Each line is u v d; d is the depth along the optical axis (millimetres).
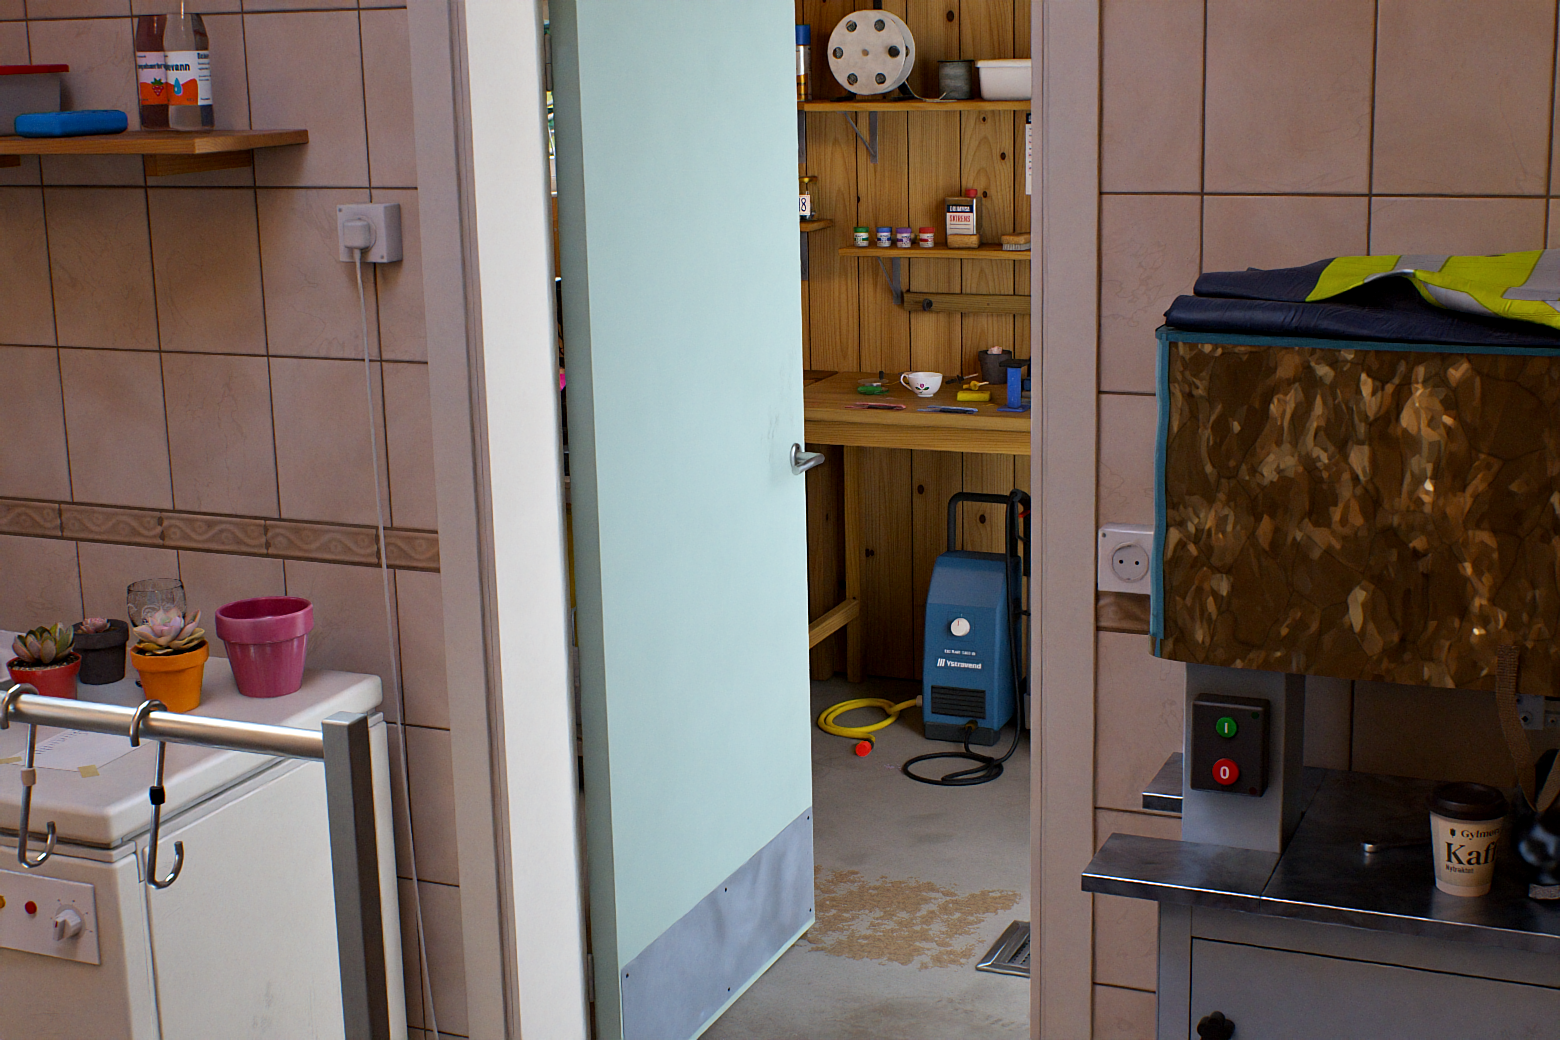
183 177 3343
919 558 6048
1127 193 2770
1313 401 2349
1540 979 2336
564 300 3415
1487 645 2329
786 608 4217
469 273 3177
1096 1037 3037
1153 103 2731
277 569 3431
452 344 3201
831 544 6135
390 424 3287
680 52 3635
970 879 4703
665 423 3674
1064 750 2953
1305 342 2336
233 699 3173
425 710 3374
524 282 3290
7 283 3525
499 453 3255
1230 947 2468
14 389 3566
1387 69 2611
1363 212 2658
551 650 3444
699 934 3936
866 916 4520
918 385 5536
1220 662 2450
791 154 4094
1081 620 2903
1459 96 2585
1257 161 2695
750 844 4129
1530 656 2315
